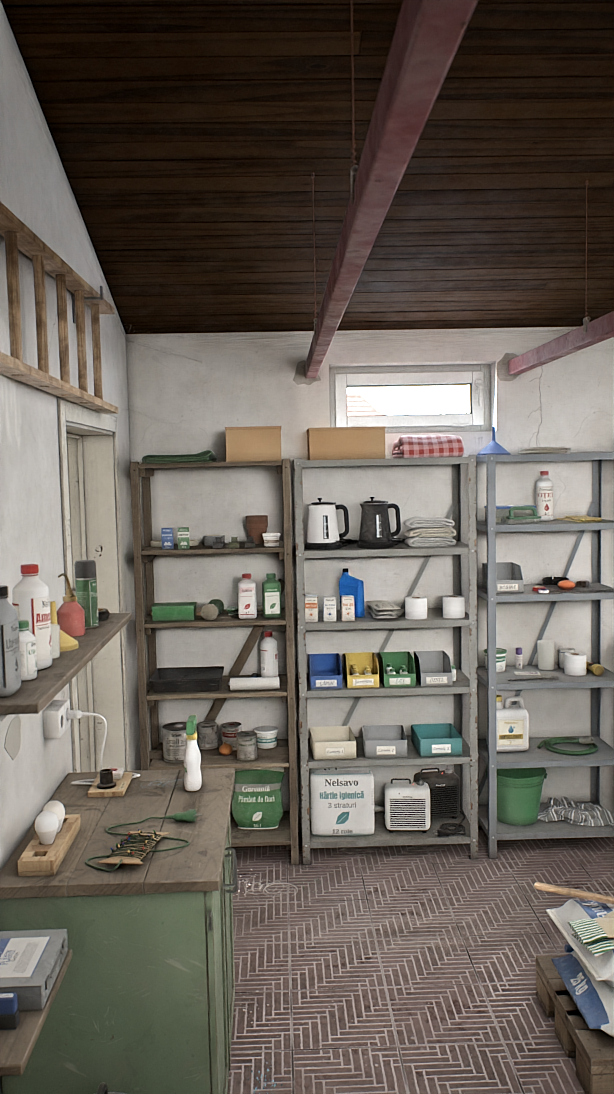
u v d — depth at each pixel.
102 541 4.177
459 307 4.404
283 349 4.612
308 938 3.728
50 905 2.286
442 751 4.425
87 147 3.175
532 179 3.425
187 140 3.153
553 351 3.897
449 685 4.409
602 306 4.437
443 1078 2.859
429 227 3.722
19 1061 1.807
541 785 4.552
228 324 4.508
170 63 2.802
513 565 4.607
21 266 2.700
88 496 4.158
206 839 2.522
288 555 4.293
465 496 4.702
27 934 2.194
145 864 2.369
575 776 4.845
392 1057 2.966
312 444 4.305
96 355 3.523
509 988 3.343
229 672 4.722
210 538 4.485
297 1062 2.950
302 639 4.328
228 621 4.321
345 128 3.116
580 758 4.449
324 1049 3.013
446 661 4.535
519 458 4.290
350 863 4.428
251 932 3.786
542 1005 3.214
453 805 4.651
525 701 4.802
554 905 3.964
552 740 4.702
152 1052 2.326
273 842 4.409
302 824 4.404
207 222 3.642
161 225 3.653
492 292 4.267
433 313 4.455
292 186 3.423
